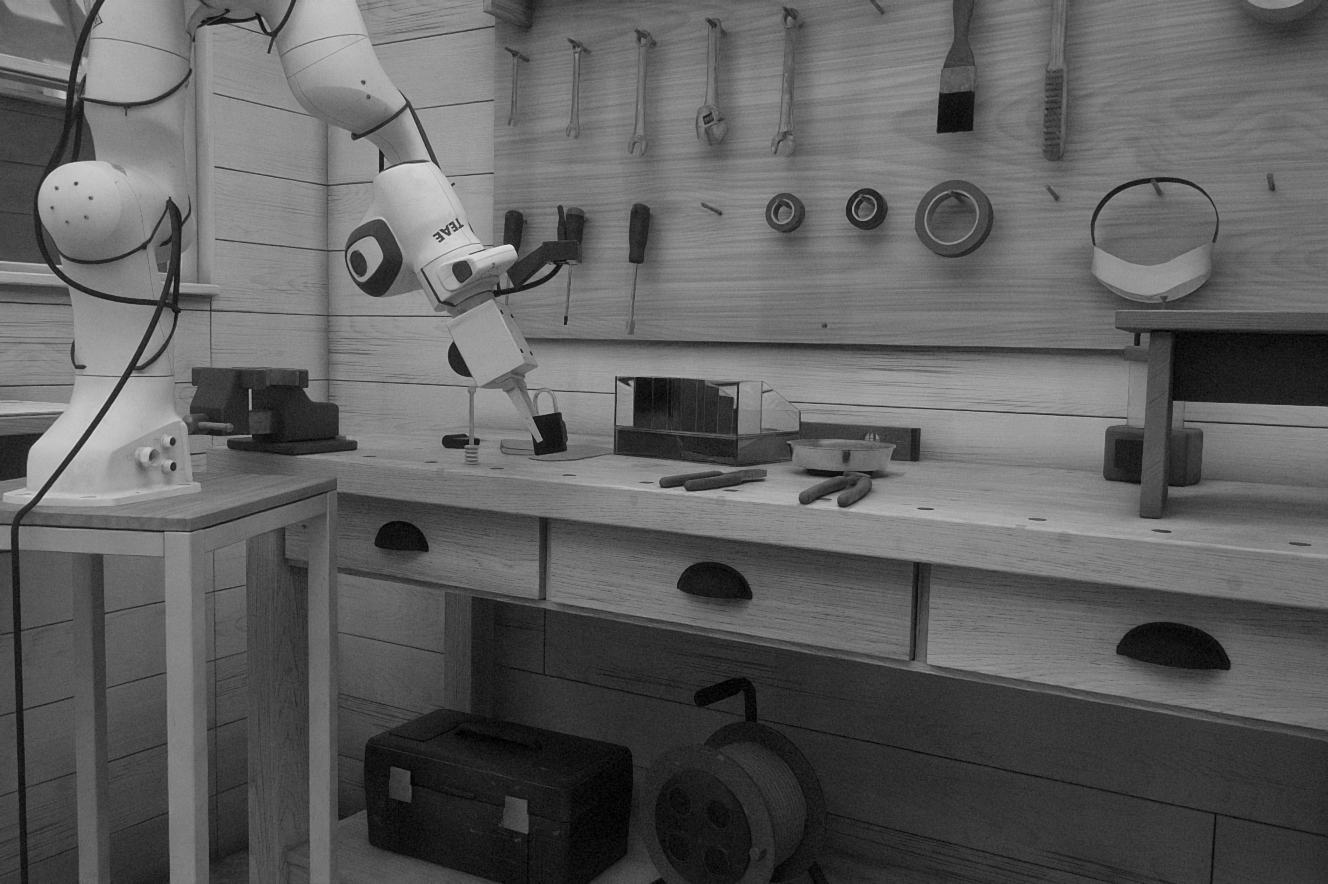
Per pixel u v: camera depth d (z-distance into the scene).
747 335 1.975
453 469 1.556
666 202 2.041
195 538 1.228
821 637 1.344
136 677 2.185
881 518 1.238
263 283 2.377
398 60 2.375
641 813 1.698
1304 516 1.272
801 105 1.896
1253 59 1.554
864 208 1.851
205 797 1.266
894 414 1.871
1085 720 1.745
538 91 2.169
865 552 1.250
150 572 2.196
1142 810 1.712
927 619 1.291
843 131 1.861
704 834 1.615
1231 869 1.654
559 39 2.137
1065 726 1.761
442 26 2.308
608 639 2.194
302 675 1.874
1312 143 1.525
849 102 1.853
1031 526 1.159
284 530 1.823
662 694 2.138
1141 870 1.718
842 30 1.851
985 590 1.241
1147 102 1.625
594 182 2.117
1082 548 1.132
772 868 1.556
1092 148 1.667
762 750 1.695
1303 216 1.535
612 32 2.076
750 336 1.972
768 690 2.023
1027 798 1.799
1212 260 1.595
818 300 1.903
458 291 1.356
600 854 1.800
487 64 2.256
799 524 1.288
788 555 1.360
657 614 1.460
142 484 1.357
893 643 1.299
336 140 2.480
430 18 2.322
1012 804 1.812
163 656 2.232
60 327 2.014
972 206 1.762
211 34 2.233
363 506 1.718
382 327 2.446
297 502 1.473
